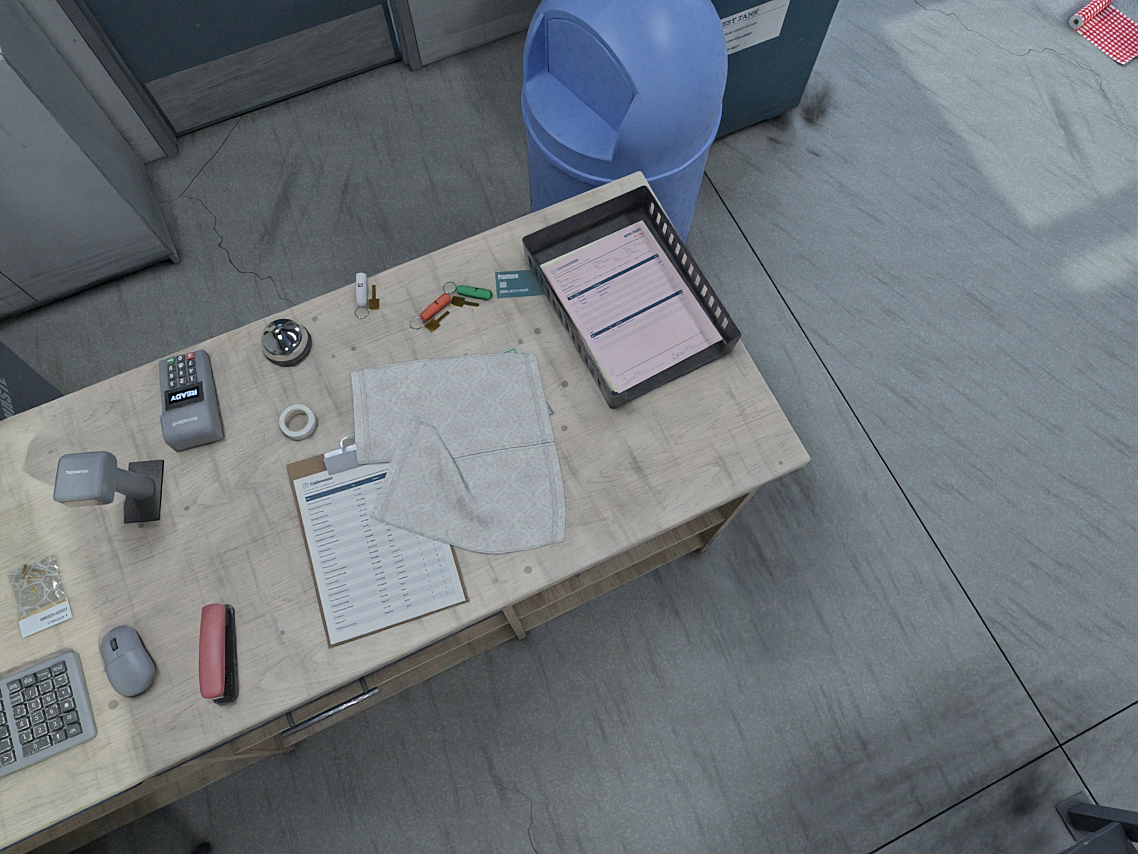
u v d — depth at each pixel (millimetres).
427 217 2665
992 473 2428
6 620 1276
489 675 2207
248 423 1390
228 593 1298
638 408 1417
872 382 2514
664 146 1753
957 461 2438
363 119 2783
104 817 1983
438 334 1453
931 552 2346
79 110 2192
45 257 2304
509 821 2092
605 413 1412
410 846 2068
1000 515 2387
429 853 2064
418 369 1427
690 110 1707
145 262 2558
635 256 1504
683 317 1467
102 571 1304
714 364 1447
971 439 2461
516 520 1344
